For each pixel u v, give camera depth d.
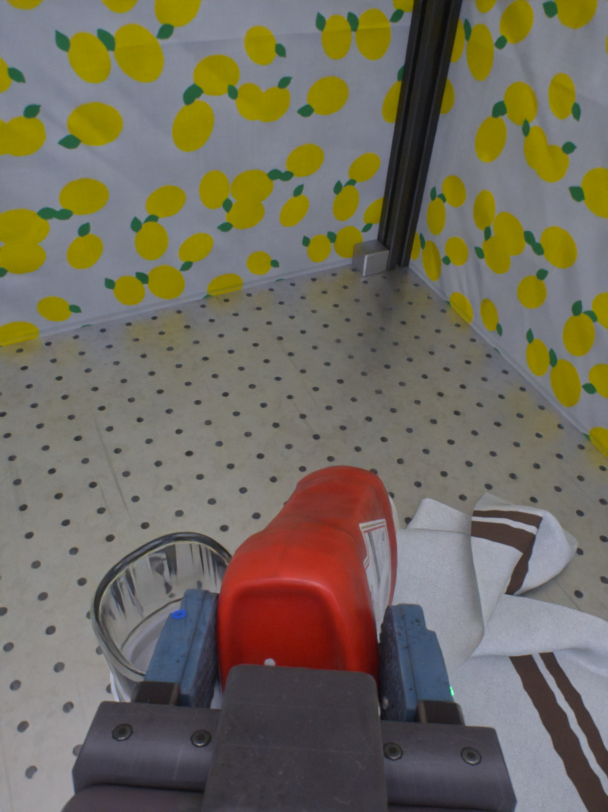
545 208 0.493
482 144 0.535
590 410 0.512
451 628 0.377
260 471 0.477
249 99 0.511
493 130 0.519
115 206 0.519
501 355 0.594
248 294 0.639
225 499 0.457
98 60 0.440
